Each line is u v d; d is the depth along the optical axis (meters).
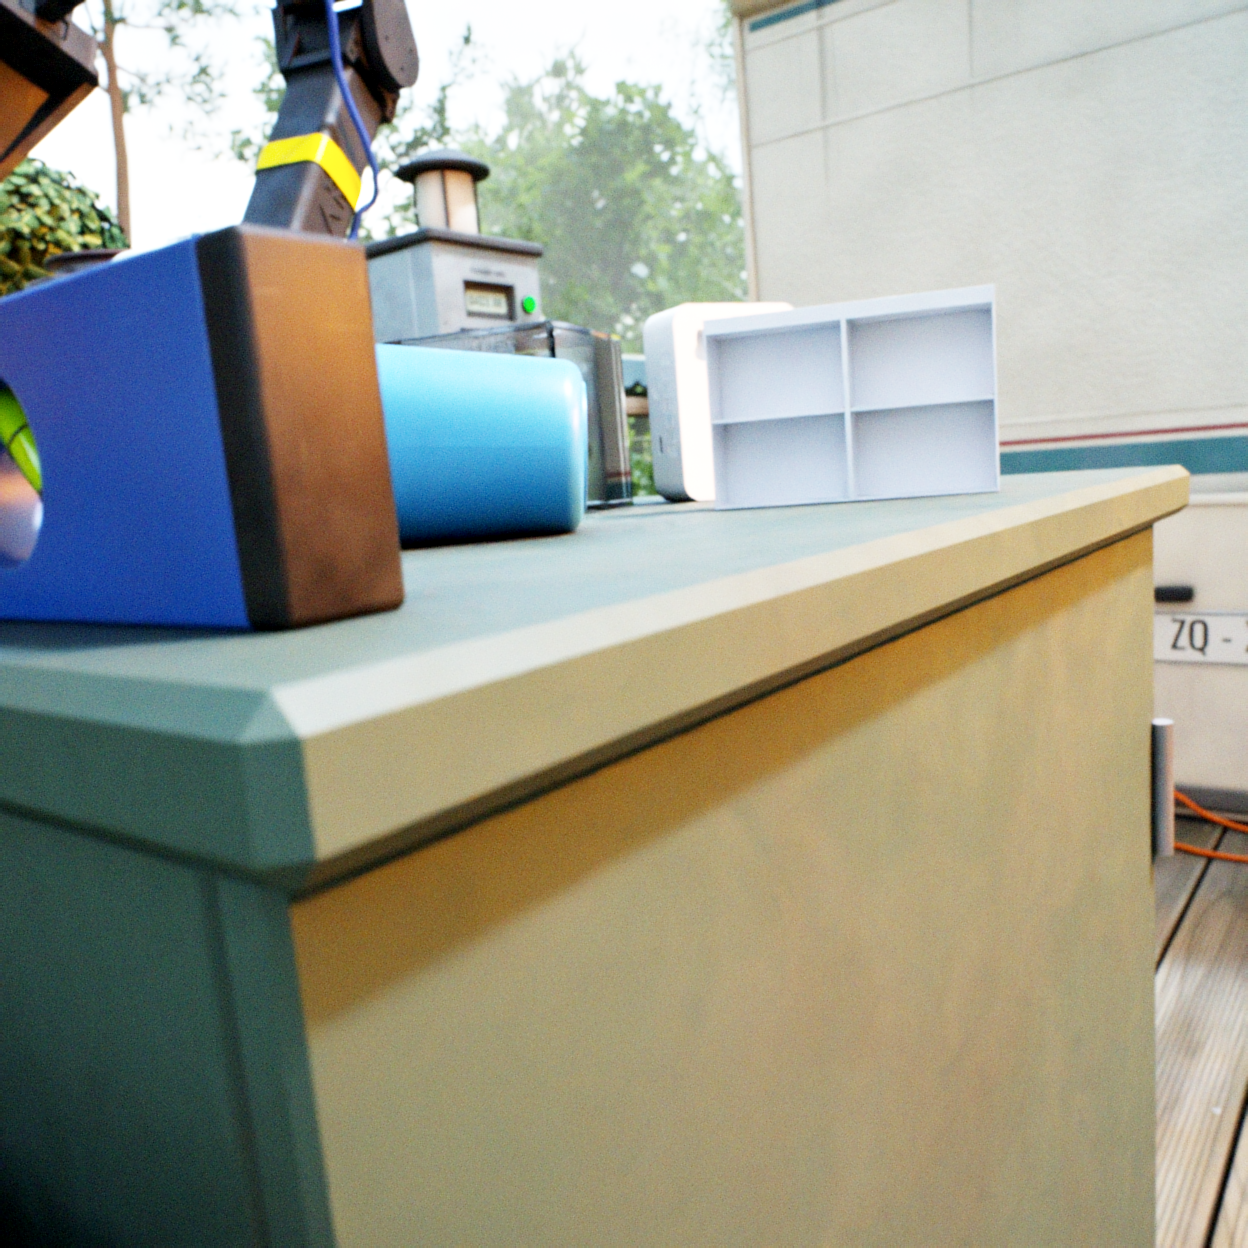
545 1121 0.145
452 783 0.113
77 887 0.136
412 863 0.125
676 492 0.481
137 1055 0.134
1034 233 2.130
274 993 0.112
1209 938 1.583
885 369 0.375
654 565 0.192
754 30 2.404
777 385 0.387
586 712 0.131
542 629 0.129
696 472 0.472
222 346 0.136
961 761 0.272
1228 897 1.713
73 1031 0.145
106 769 0.113
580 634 0.132
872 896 0.230
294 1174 0.116
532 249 1.785
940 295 0.348
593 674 0.132
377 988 0.121
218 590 0.146
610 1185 0.158
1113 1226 0.428
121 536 0.158
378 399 0.150
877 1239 0.238
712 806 0.177
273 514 0.137
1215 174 1.931
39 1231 0.166
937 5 2.164
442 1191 0.130
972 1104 0.286
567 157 38.345
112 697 0.114
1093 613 0.374
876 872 0.231
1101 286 2.074
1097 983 0.395
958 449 0.372
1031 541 0.274
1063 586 0.342
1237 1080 1.239
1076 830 0.364
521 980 0.141
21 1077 0.159
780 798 0.196
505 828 0.137
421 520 0.291
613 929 0.156
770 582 0.170
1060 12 2.034
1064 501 0.305
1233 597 1.970
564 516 0.300
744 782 0.185
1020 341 2.181
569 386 0.293
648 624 0.142
